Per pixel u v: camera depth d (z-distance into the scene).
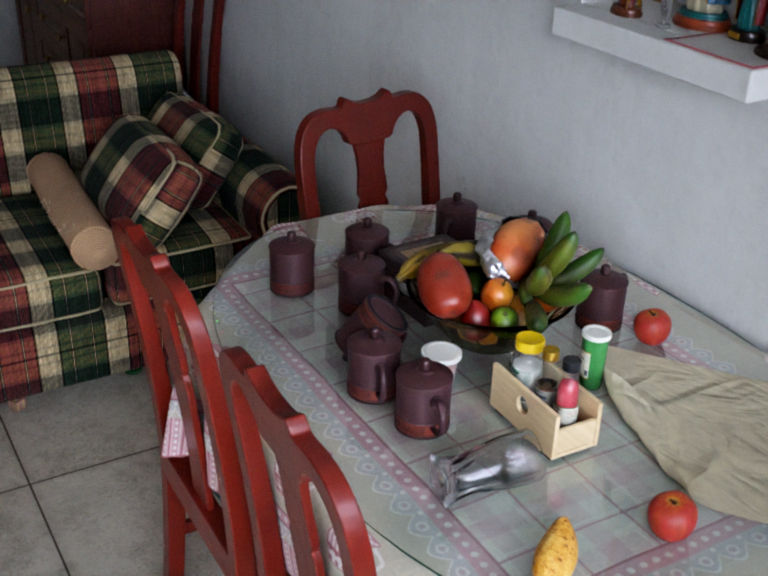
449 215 2.129
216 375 1.558
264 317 1.912
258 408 1.311
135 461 2.746
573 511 1.449
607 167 2.161
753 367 1.802
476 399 1.691
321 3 3.117
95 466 2.723
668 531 1.359
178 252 2.918
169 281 1.542
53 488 2.638
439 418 1.522
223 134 3.033
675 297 2.068
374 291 1.893
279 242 1.961
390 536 1.390
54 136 3.290
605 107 2.127
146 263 1.616
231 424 1.614
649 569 1.350
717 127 1.880
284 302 1.965
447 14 2.551
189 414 1.781
